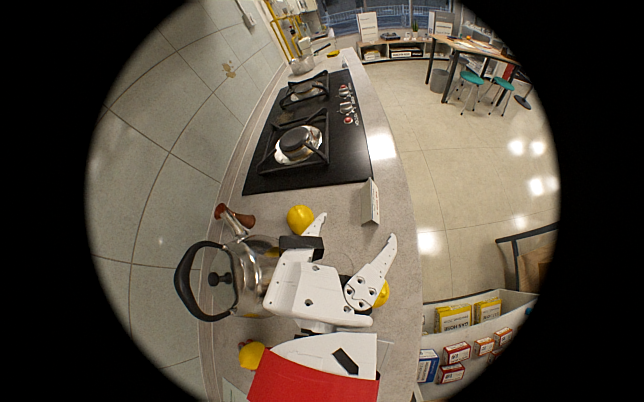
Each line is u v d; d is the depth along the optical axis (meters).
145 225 0.201
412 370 0.145
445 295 0.711
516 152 0.803
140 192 0.195
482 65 1.063
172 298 0.220
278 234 0.353
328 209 0.340
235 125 0.506
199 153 0.359
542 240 0.447
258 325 0.269
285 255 0.093
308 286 0.070
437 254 0.846
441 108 1.311
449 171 1.035
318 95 0.523
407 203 0.288
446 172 1.042
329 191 0.358
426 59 1.827
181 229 0.293
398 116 1.441
